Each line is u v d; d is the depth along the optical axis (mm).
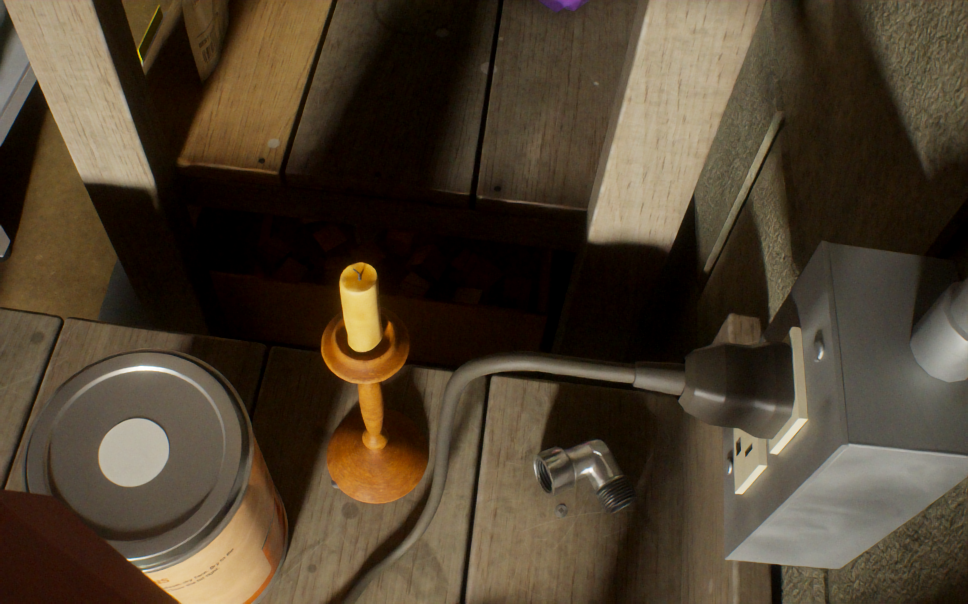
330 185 722
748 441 324
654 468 534
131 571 128
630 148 585
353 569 494
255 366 557
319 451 530
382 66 780
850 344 262
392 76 774
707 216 663
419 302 908
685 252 722
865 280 274
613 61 797
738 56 508
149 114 648
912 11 332
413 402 549
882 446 245
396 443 521
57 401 400
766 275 501
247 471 393
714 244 632
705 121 556
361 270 373
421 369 561
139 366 412
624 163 598
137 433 396
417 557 500
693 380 288
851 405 251
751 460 317
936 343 249
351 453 518
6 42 1630
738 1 475
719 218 626
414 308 919
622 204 635
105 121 621
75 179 1751
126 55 592
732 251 581
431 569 496
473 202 730
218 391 408
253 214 1100
